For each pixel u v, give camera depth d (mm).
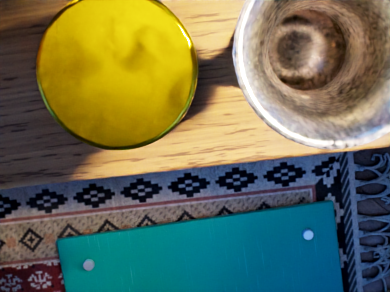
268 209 989
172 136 319
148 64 263
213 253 997
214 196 994
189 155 321
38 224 1005
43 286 1023
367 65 204
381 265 1020
